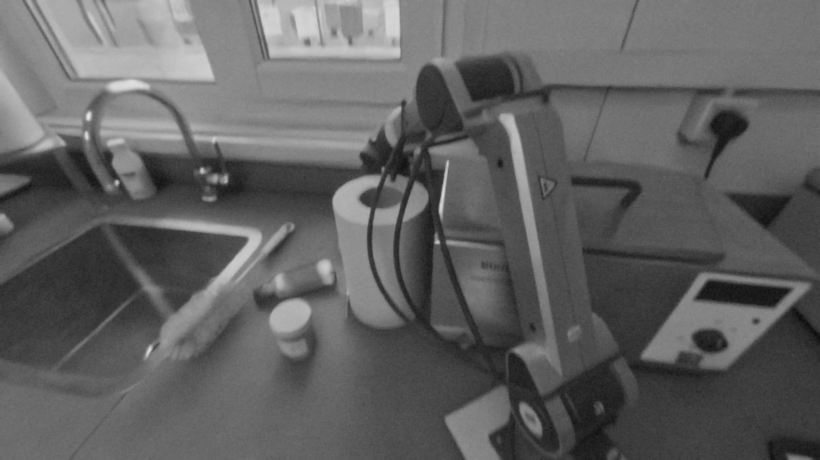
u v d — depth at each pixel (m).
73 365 0.710
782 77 0.530
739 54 0.523
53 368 0.703
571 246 0.261
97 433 0.400
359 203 0.434
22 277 0.640
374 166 0.526
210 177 0.804
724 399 0.417
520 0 0.554
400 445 0.383
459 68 0.266
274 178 0.844
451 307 0.438
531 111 0.242
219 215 0.781
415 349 0.483
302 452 0.379
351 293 0.504
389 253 0.422
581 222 0.364
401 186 0.467
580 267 0.266
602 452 0.290
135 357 0.722
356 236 0.413
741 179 0.661
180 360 0.477
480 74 0.270
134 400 0.431
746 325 0.369
